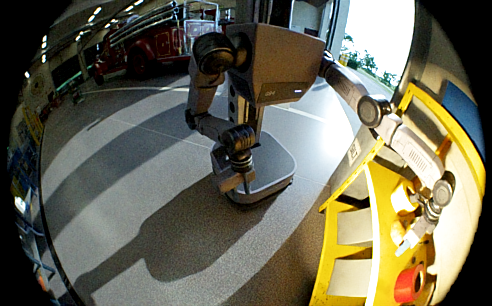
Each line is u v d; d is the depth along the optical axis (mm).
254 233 797
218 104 1759
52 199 569
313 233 800
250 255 710
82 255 440
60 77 4168
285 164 816
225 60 291
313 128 1558
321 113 1852
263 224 837
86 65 7244
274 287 589
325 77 435
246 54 301
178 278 577
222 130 400
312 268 653
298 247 744
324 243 643
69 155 1023
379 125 288
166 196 902
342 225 673
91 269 411
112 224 689
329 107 2052
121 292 408
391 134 251
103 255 524
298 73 400
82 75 7423
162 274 572
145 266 577
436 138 282
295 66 374
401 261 216
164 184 961
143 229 725
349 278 442
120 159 1073
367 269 407
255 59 308
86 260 434
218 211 873
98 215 696
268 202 937
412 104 478
